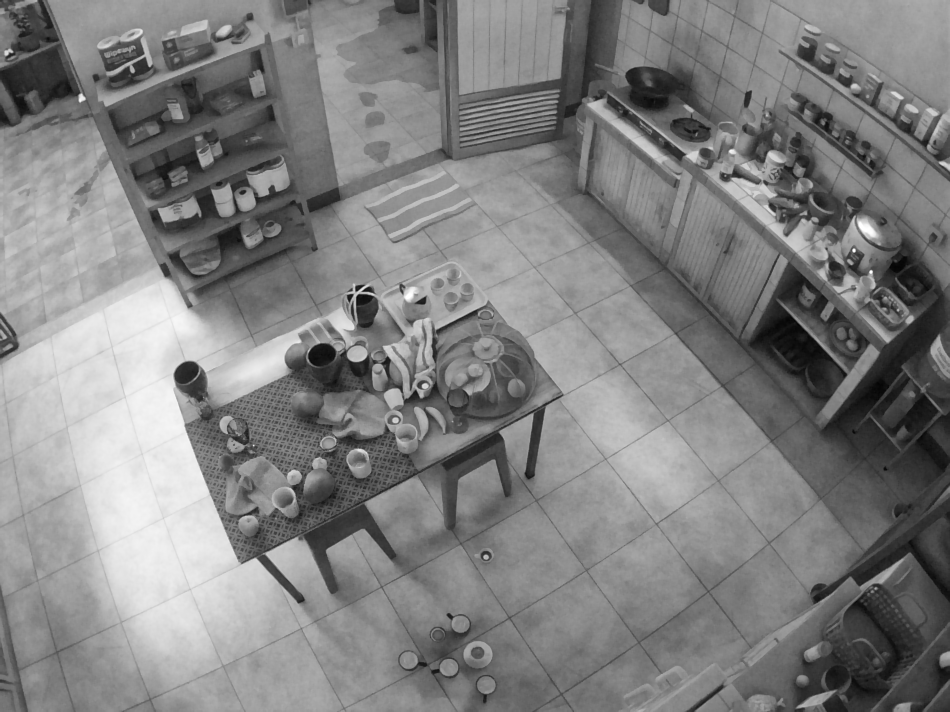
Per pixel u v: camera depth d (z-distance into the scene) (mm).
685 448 3156
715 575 2778
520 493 3020
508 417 2388
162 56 2729
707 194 3181
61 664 2422
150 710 2353
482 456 2601
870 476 3043
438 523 2931
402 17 5725
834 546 2832
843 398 2904
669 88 3546
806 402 3238
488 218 4066
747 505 2974
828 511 2941
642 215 3763
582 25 4110
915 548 1998
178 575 2734
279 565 2792
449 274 2738
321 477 2146
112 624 2566
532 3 3593
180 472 3040
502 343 2578
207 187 3520
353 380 2470
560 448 3157
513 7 3579
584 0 3947
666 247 3688
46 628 2513
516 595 2741
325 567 2532
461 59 3770
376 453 2296
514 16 3633
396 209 4100
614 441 3179
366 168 4353
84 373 3367
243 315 3611
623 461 3117
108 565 2733
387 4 5916
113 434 3147
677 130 3396
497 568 2812
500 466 2750
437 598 2729
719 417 3257
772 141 3144
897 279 2694
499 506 2982
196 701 2401
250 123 3381
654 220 3684
